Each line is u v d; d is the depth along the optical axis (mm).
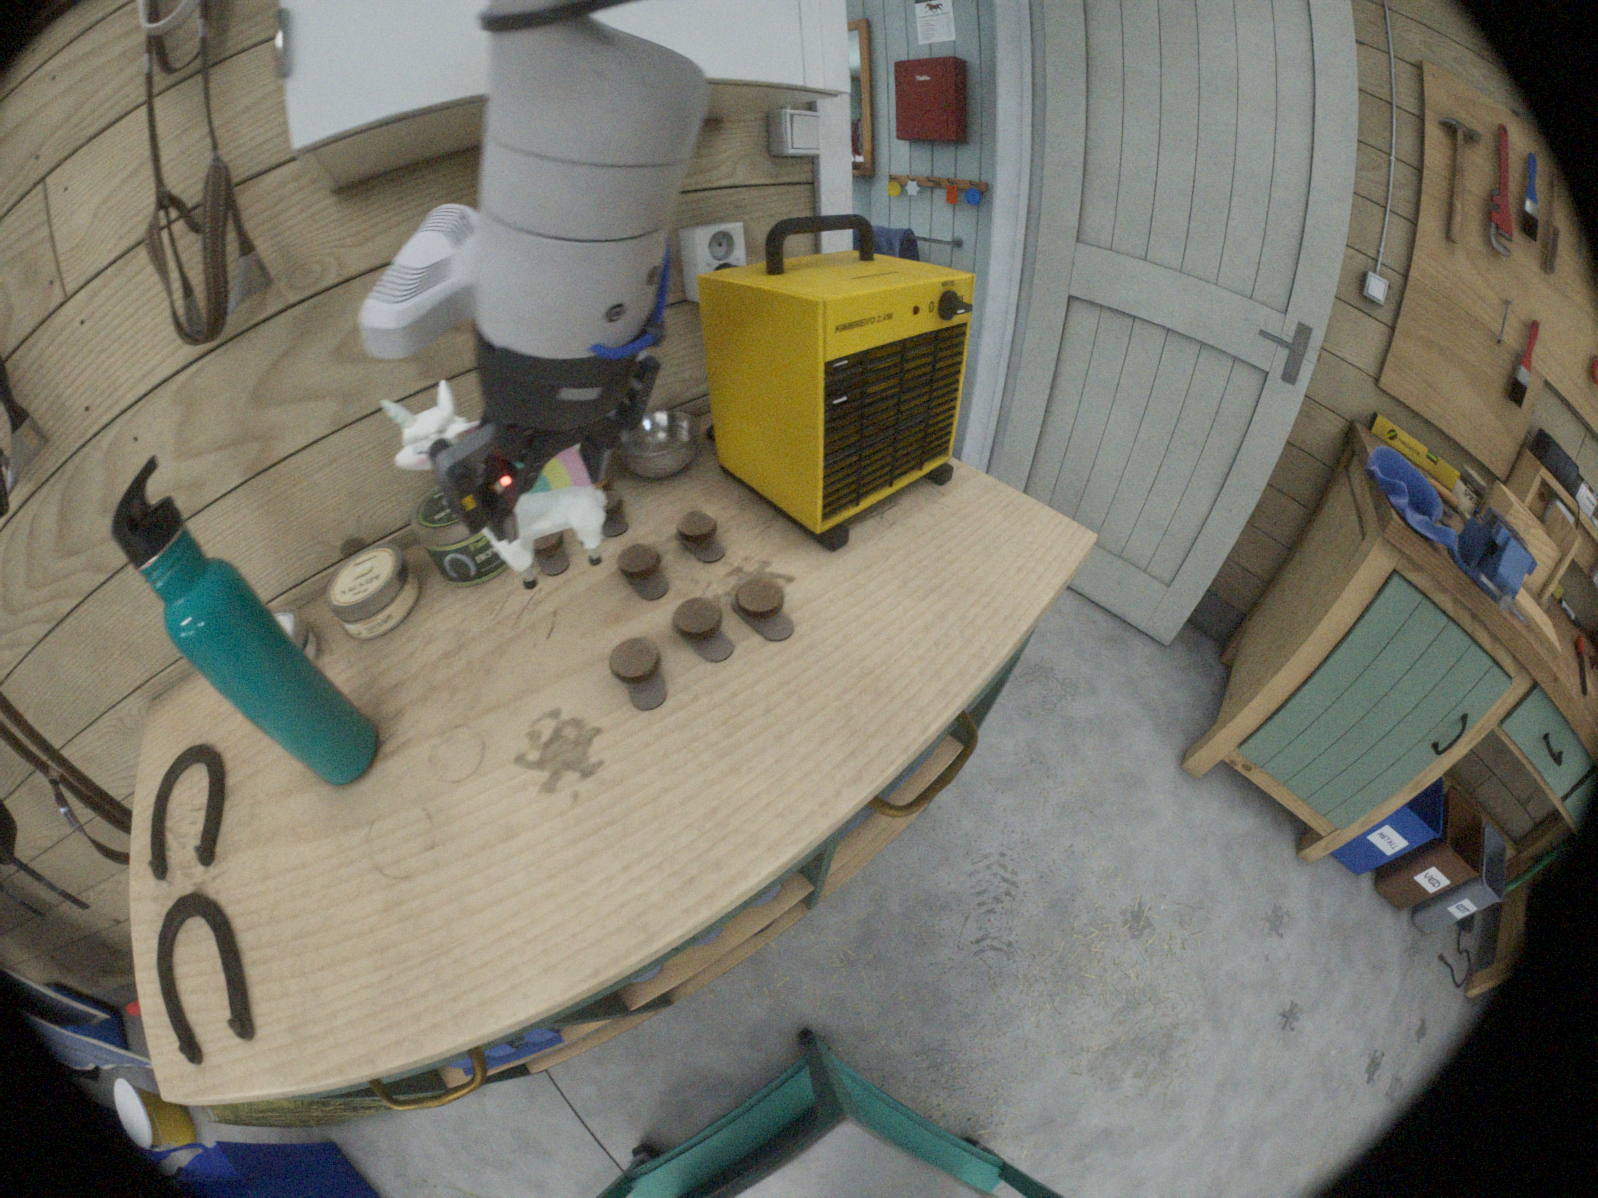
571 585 453
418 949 191
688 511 531
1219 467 929
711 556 470
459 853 251
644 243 147
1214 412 889
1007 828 929
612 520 524
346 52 131
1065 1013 549
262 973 133
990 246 1235
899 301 368
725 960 720
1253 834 700
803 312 339
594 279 145
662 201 137
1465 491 284
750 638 394
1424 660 308
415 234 151
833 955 760
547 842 264
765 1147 328
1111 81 659
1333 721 513
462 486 201
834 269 416
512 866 248
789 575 447
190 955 108
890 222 1622
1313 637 560
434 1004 163
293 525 404
